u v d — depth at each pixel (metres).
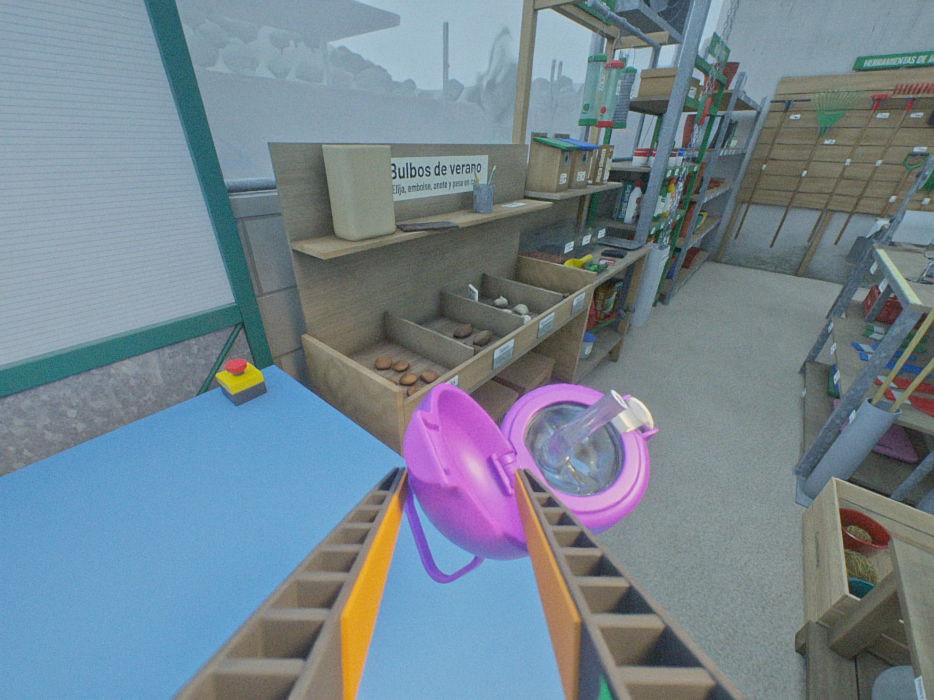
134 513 0.551
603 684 0.051
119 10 0.616
